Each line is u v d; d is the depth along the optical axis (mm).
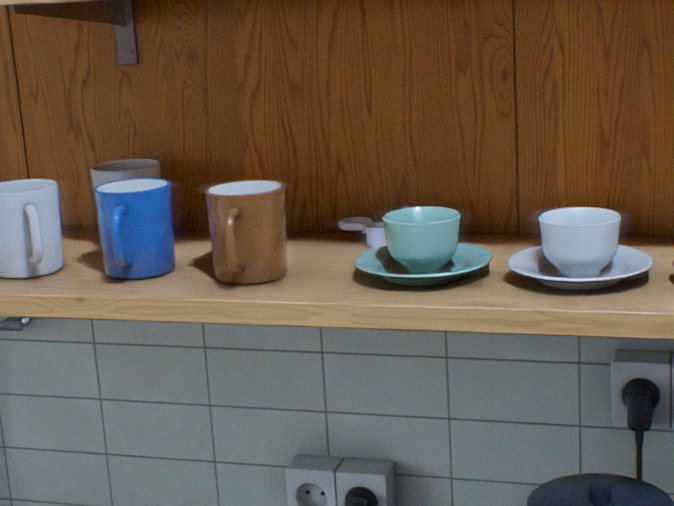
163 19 1436
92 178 1402
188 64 1442
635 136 1315
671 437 1374
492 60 1339
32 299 1252
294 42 1398
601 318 1087
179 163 1477
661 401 1323
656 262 1229
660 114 1302
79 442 1604
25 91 1512
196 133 1461
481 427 1437
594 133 1327
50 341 1578
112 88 1477
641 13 1282
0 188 1348
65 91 1496
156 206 1268
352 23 1373
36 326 1579
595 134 1327
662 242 1304
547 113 1336
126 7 1442
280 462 1526
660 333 1075
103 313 1232
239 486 1551
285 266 1253
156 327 1528
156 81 1459
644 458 1389
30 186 1359
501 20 1325
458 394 1435
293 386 1494
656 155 1314
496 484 1449
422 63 1362
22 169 1541
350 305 1153
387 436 1475
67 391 1590
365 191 1418
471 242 1353
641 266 1157
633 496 1212
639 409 1298
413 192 1402
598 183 1339
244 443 1534
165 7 1432
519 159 1357
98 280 1289
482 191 1378
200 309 1200
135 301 1218
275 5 1393
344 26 1376
